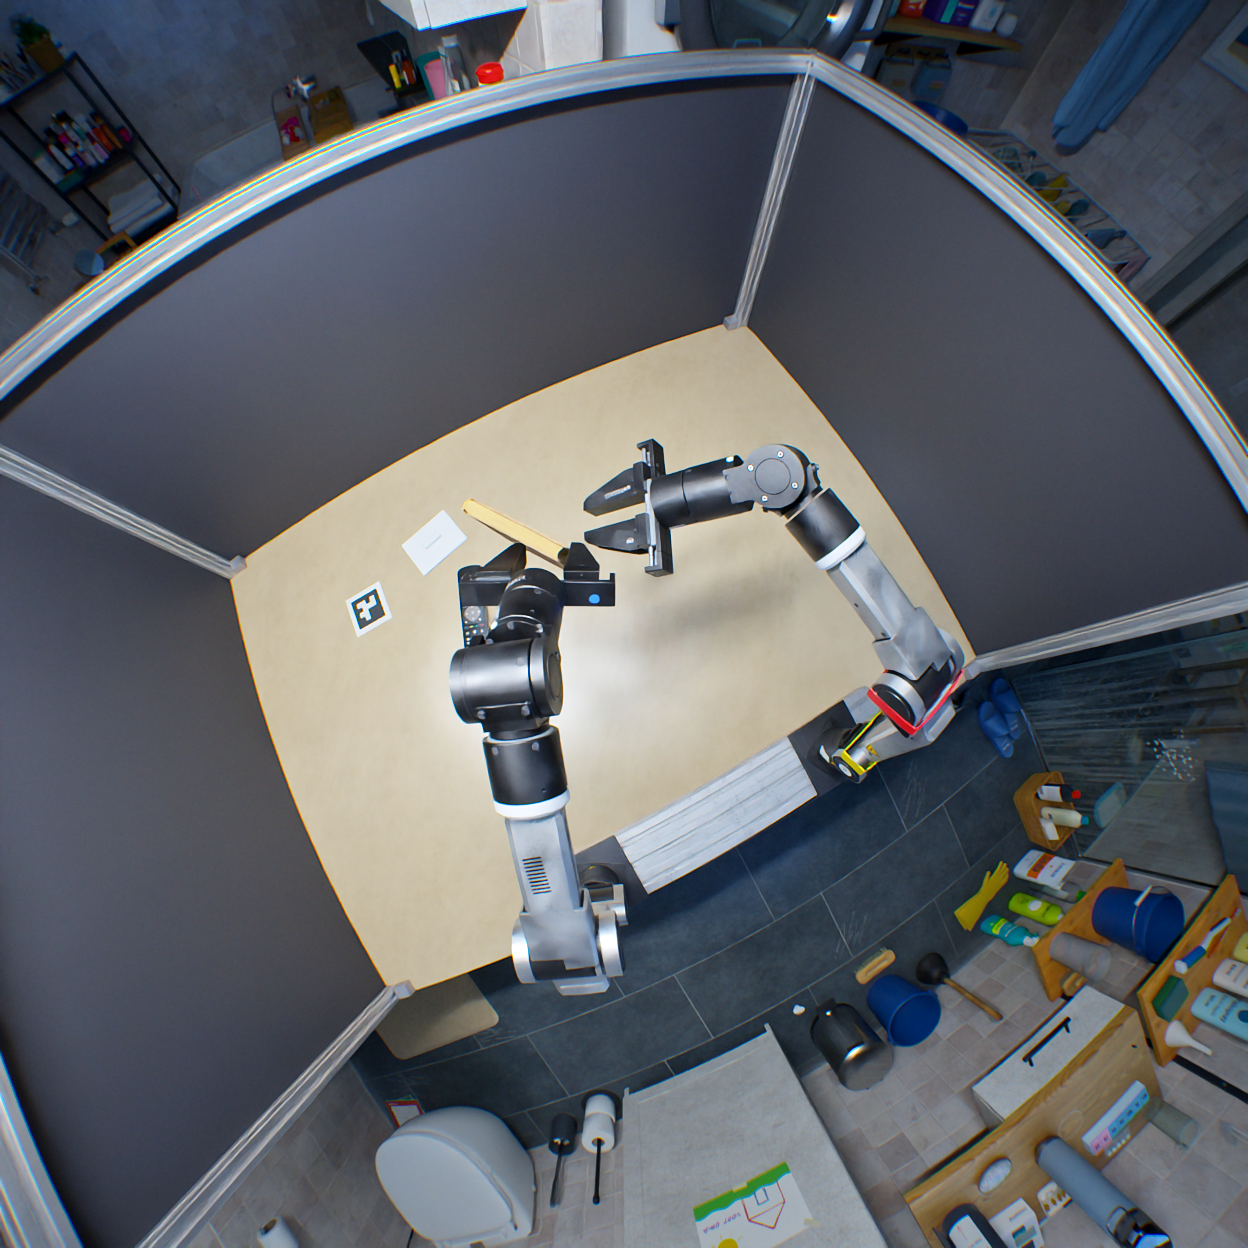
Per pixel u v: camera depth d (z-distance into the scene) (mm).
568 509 941
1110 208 1147
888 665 432
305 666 870
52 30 824
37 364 317
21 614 367
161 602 654
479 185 496
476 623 869
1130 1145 512
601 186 577
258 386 594
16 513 387
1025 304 441
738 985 1410
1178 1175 411
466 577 453
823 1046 1237
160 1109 262
